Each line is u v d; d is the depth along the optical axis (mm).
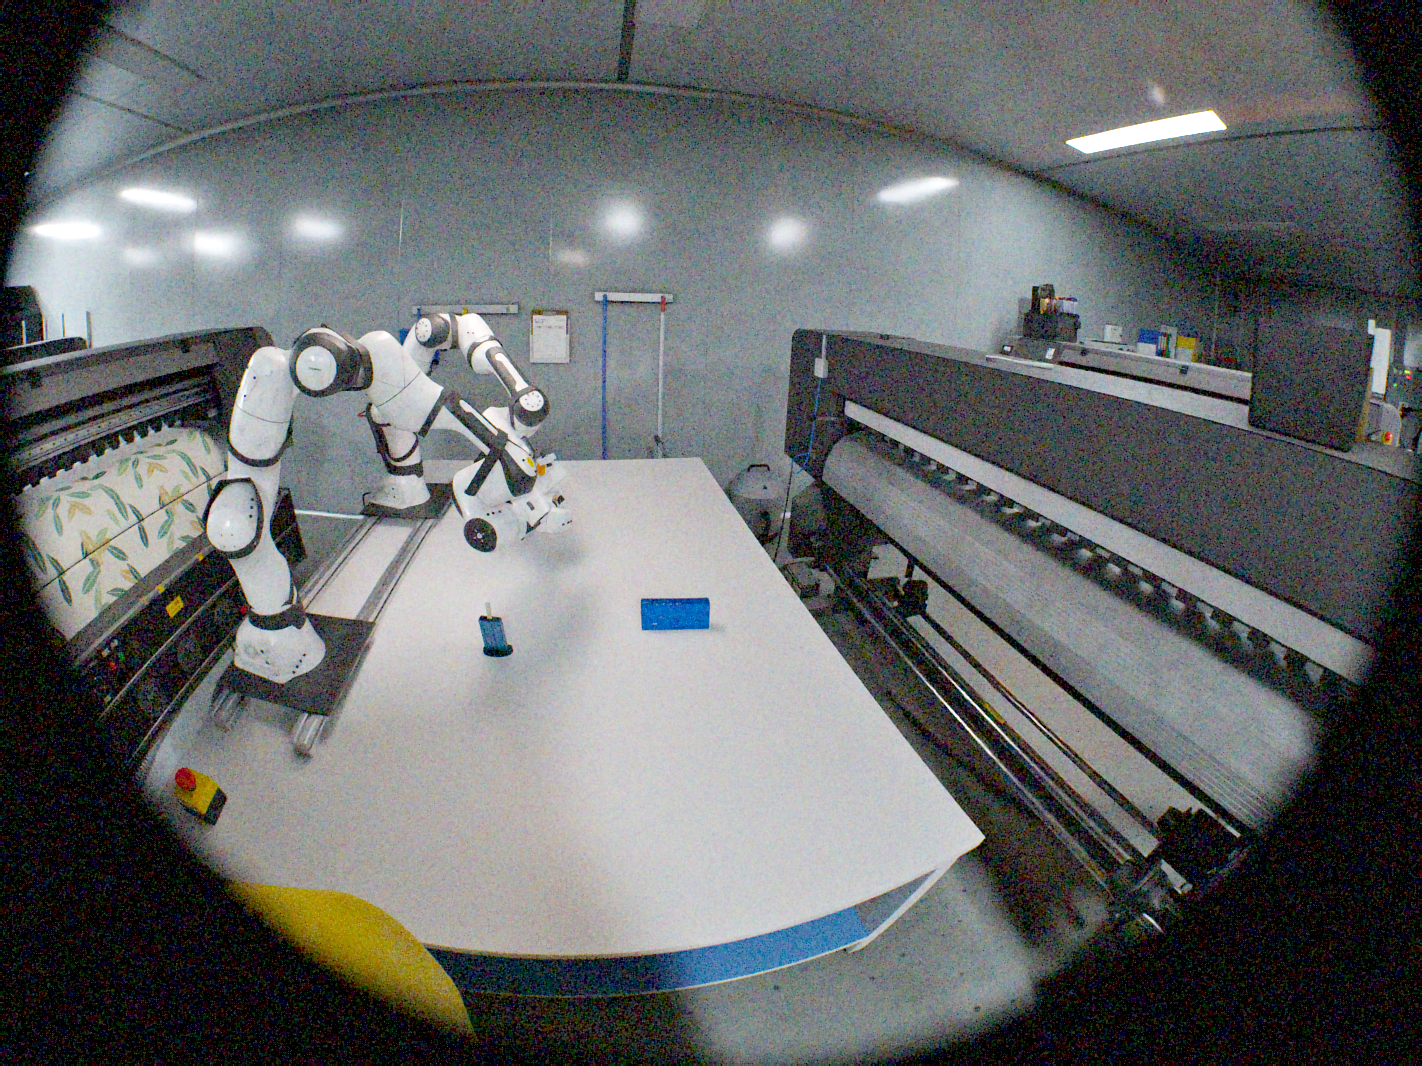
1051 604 733
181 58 930
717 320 2909
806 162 2873
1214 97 1243
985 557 948
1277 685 251
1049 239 3482
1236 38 780
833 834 454
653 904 336
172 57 876
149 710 361
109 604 419
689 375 2924
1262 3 516
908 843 417
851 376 1601
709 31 1911
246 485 523
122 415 757
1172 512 500
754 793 542
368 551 1082
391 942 56
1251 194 2019
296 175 2086
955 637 1842
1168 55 1154
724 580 1190
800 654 895
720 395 2992
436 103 2268
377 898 225
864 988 390
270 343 1573
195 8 700
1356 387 218
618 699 740
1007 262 3388
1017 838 755
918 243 3157
